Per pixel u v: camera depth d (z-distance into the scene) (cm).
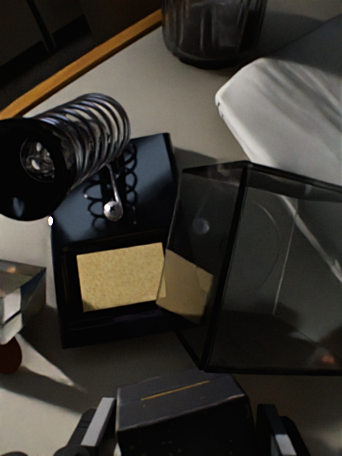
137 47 28.4
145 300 20.8
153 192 22.6
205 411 12.6
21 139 13.9
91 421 13.8
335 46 24.0
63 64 140.7
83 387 21.0
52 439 20.2
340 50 23.9
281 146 21.8
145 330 20.2
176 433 12.4
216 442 12.5
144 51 28.2
